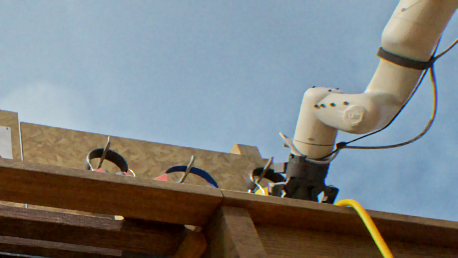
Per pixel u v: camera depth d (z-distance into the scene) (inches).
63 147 73.21
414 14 45.97
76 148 73.65
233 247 32.46
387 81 51.30
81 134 75.66
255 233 33.30
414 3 45.91
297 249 34.64
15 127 73.59
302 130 52.39
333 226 36.07
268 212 34.96
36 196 33.10
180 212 34.59
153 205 34.08
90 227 34.75
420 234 36.93
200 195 33.72
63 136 74.59
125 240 35.59
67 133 75.15
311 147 52.12
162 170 74.64
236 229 33.17
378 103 48.59
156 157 76.05
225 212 33.89
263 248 32.67
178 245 36.15
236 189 75.44
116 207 34.03
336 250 35.33
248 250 32.30
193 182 74.47
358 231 36.48
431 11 45.48
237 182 76.40
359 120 48.79
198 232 35.34
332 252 35.14
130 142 76.86
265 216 35.18
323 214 35.31
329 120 50.69
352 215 35.52
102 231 34.94
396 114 50.32
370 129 48.89
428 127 49.24
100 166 70.69
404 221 36.16
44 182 32.40
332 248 35.36
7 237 35.64
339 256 35.05
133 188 33.07
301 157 52.44
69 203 33.61
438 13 45.47
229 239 32.91
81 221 34.88
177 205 34.18
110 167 72.77
